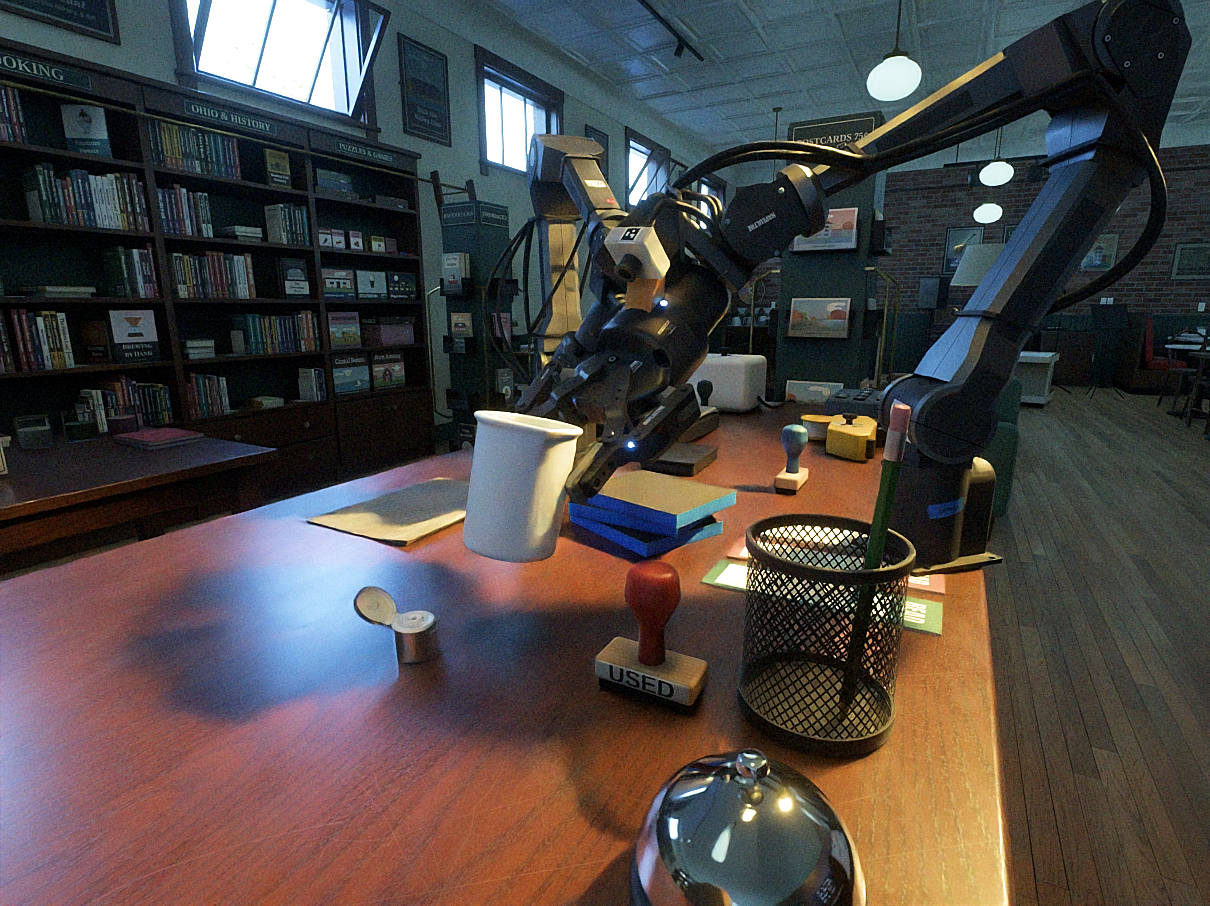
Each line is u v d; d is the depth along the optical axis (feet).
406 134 15.354
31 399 9.508
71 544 9.477
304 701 1.113
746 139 29.665
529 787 0.913
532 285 20.606
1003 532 10.352
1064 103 1.528
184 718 1.065
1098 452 16.085
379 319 14.196
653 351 1.438
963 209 31.896
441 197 14.630
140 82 9.408
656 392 1.389
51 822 0.842
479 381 9.370
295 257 12.767
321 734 1.026
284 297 12.140
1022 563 9.084
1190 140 27.106
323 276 12.812
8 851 0.795
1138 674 6.297
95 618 1.411
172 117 10.520
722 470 2.705
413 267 15.035
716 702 1.110
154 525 6.733
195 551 1.808
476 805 0.879
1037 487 12.948
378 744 1.003
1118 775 4.924
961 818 0.851
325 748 0.993
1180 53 1.323
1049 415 21.682
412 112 15.381
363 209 13.908
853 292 5.137
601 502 1.920
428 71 15.674
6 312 8.620
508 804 0.881
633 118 25.123
